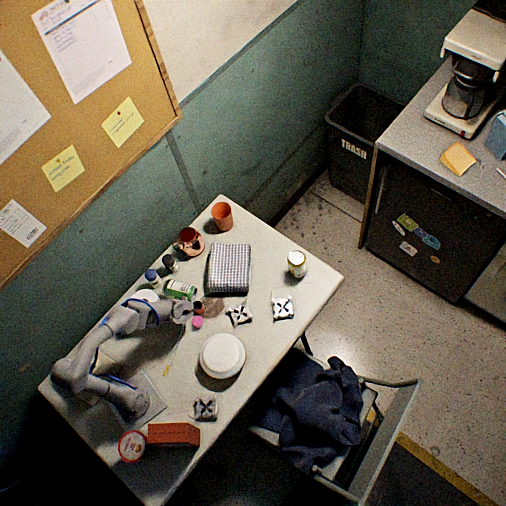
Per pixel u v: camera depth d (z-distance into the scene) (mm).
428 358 2223
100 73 1131
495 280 1925
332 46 2026
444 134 1700
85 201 1334
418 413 2113
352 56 2238
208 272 1728
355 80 2423
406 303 2361
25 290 1356
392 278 2431
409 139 1705
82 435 1501
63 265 1433
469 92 1551
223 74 1545
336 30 1975
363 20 2112
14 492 1929
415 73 2147
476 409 2092
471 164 1620
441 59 1989
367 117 2472
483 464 1983
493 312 2120
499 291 1964
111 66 1146
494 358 2188
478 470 1975
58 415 1885
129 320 1261
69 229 1370
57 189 1226
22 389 1596
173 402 1523
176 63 1347
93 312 1698
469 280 2042
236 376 1543
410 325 2307
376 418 2004
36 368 1598
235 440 2143
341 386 1699
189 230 1702
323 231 2599
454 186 1611
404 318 2327
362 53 2274
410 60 2109
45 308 1471
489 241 1749
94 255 1529
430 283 2301
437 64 2024
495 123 1561
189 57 1375
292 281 1678
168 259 1673
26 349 1501
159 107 1368
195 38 1350
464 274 2034
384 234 2251
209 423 1481
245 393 1514
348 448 1668
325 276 1674
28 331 1463
